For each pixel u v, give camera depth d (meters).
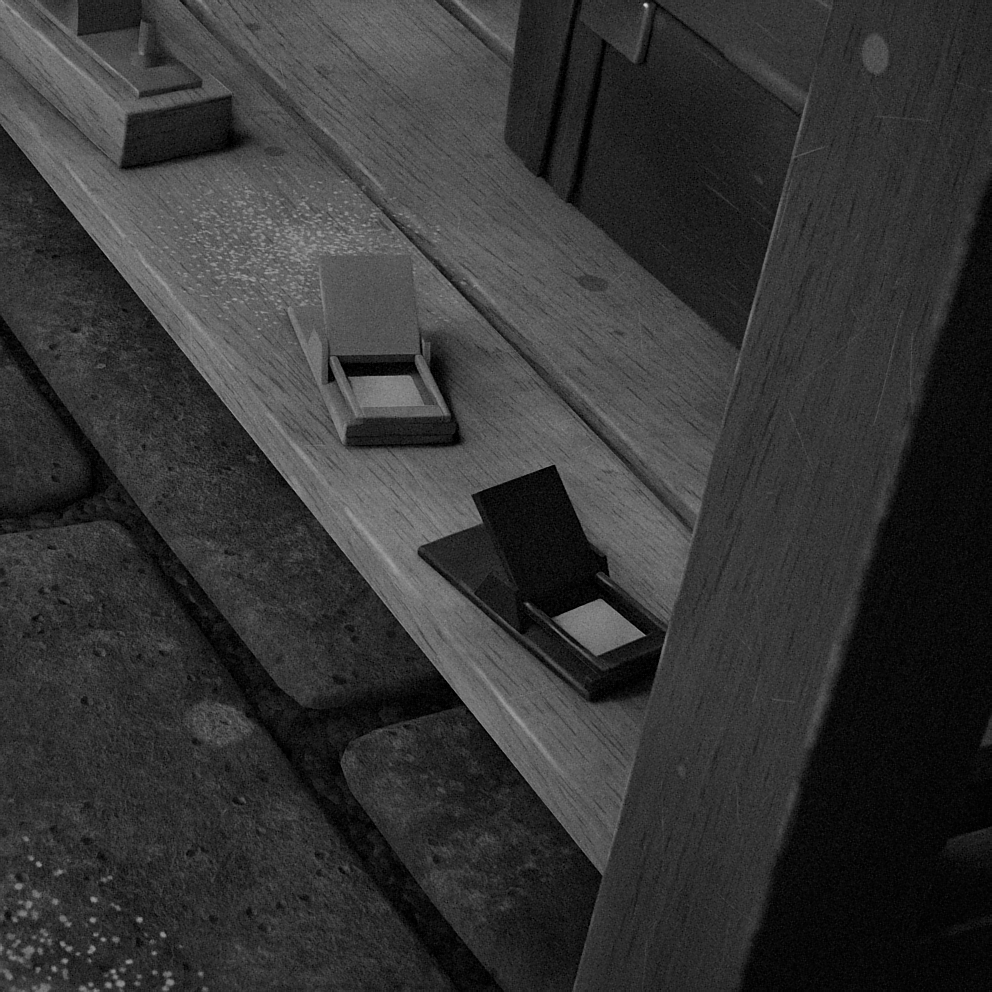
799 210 0.805
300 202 1.302
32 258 1.635
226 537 1.432
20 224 1.666
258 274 1.243
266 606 1.389
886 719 0.850
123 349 1.566
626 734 1.008
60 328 1.577
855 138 0.778
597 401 1.191
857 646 0.822
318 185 1.317
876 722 0.848
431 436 1.146
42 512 1.451
